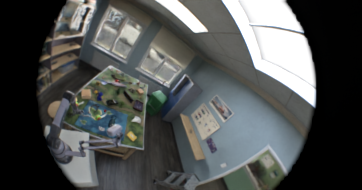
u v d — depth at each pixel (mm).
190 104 2824
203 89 2653
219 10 594
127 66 2768
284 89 603
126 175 1067
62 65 1136
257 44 748
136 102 1648
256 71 979
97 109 940
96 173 747
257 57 856
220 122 1756
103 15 1653
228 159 1222
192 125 2353
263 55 801
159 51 2678
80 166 356
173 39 2570
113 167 1038
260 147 906
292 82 476
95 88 1153
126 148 1357
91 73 2234
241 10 514
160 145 2165
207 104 2280
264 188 887
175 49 2762
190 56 3013
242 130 1306
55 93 928
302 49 234
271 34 466
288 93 560
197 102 2614
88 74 2105
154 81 3339
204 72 2964
